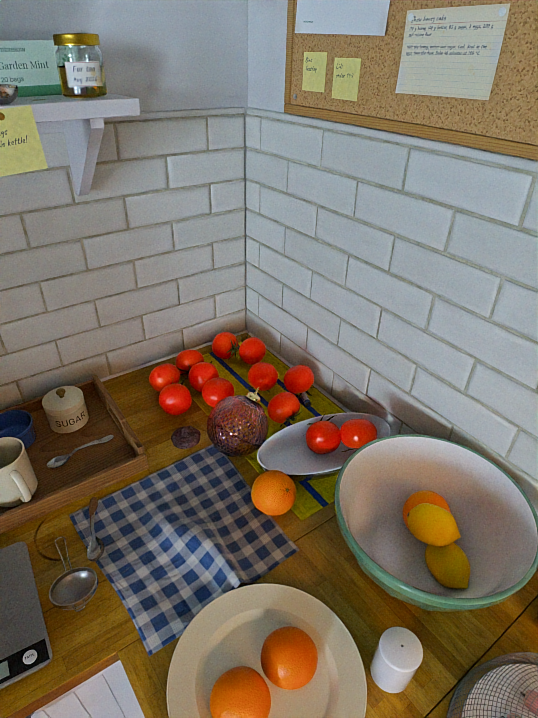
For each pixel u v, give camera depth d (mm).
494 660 547
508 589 533
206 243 1074
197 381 1008
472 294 661
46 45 627
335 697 539
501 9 497
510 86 521
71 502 784
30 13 681
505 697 540
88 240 904
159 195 946
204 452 893
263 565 696
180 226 1008
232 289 1186
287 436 894
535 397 630
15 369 941
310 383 1004
